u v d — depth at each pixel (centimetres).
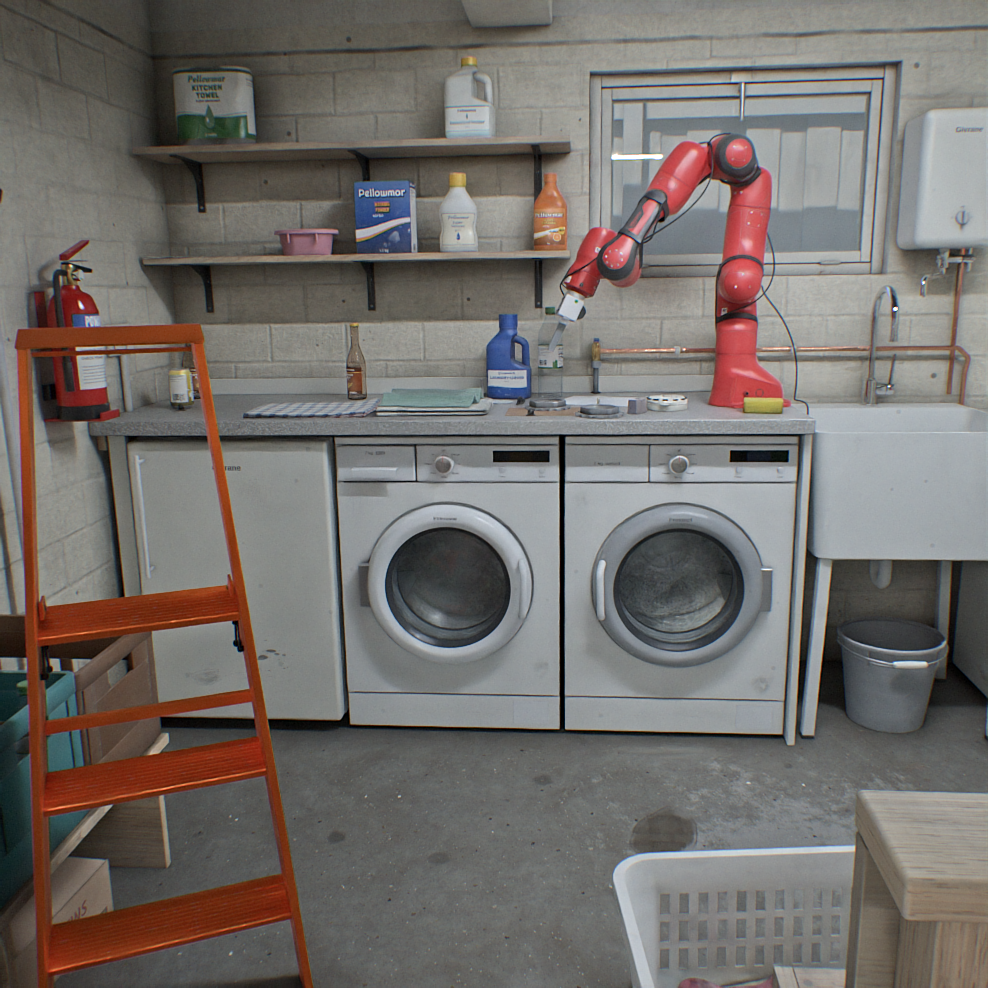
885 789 237.6
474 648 260.3
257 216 300.8
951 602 310.0
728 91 286.0
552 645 263.1
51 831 162.3
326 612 263.2
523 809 231.2
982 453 240.0
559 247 284.5
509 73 285.3
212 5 287.9
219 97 276.7
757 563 249.3
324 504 256.3
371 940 185.9
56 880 185.6
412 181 294.5
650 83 287.3
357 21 285.6
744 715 263.1
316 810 232.2
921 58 275.3
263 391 311.6
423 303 302.6
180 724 279.1
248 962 180.4
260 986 174.2
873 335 286.9
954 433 239.2
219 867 210.0
